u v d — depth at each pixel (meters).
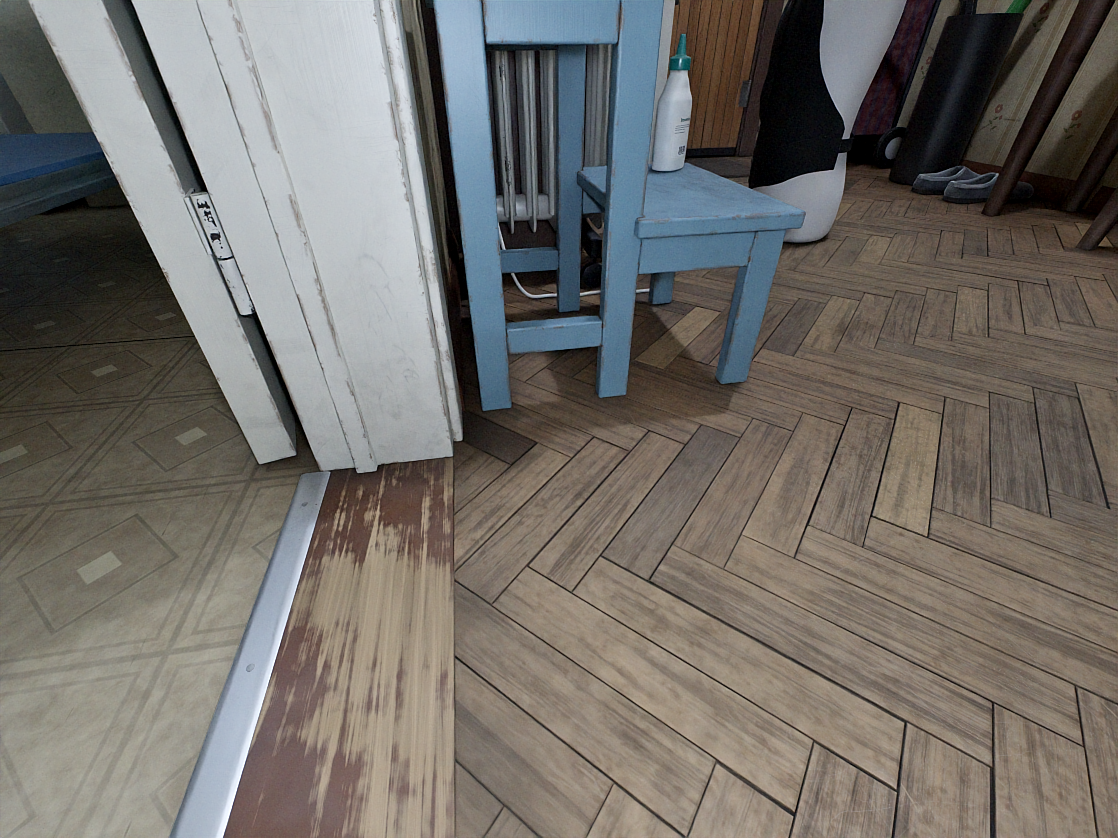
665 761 0.322
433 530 0.482
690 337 0.815
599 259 1.138
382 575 0.441
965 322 0.854
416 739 0.334
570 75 0.686
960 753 0.325
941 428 0.613
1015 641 0.387
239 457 0.575
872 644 0.386
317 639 0.392
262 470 0.556
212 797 0.306
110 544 0.472
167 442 0.598
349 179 0.388
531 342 0.598
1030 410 0.640
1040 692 0.356
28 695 0.359
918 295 0.953
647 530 0.481
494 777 0.316
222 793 0.308
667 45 0.810
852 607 0.412
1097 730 0.336
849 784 0.311
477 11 0.406
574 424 0.622
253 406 0.510
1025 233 1.282
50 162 0.849
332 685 0.363
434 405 0.526
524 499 0.516
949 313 0.884
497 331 0.581
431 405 0.525
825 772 0.317
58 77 1.353
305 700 0.355
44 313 0.911
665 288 0.908
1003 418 0.626
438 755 0.326
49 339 0.826
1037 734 0.334
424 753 0.327
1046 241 1.225
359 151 0.378
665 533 0.478
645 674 0.368
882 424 0.617
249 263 0.412
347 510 0.505
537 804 0.304
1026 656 0.377
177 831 0.293
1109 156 1.369
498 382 0.622
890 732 0.335
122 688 0.363
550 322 0.598
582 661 0.377
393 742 0.332
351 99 0.358
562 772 0.318
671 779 0.314
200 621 0.406
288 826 0.296
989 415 0.634
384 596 0.423
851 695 0.355
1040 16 1.535
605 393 0.665
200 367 0.745
